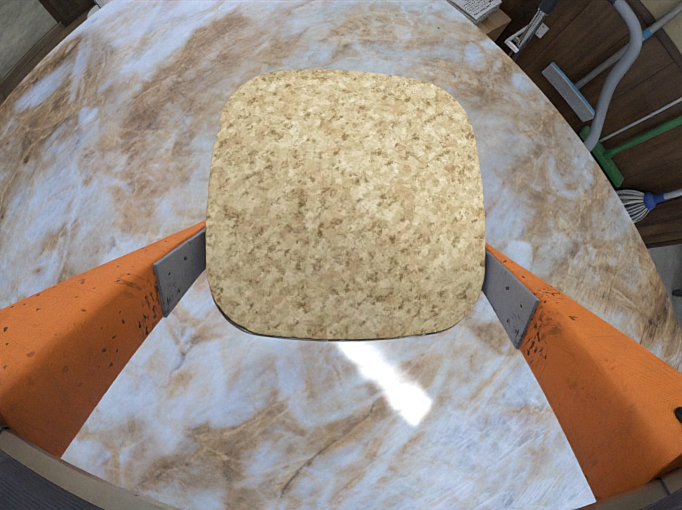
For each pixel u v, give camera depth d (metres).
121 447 0.322
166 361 0.342
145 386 0.336
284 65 0.391
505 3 0.883
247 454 0.339
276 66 0.390
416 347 0.369
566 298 0.071
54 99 0.359
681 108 0.581
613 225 0.415
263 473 0.337
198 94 0.378
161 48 0.381
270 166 0.099
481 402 0.368
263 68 0.389
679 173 0.721
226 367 0.348
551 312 0.066
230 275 0.094
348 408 0.355
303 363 0.356
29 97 0.355
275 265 0.096
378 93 0.105
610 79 0.624
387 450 0.353
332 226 0.099
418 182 0.102
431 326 0.098
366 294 0.097
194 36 0.387
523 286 0.079
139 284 0.067
